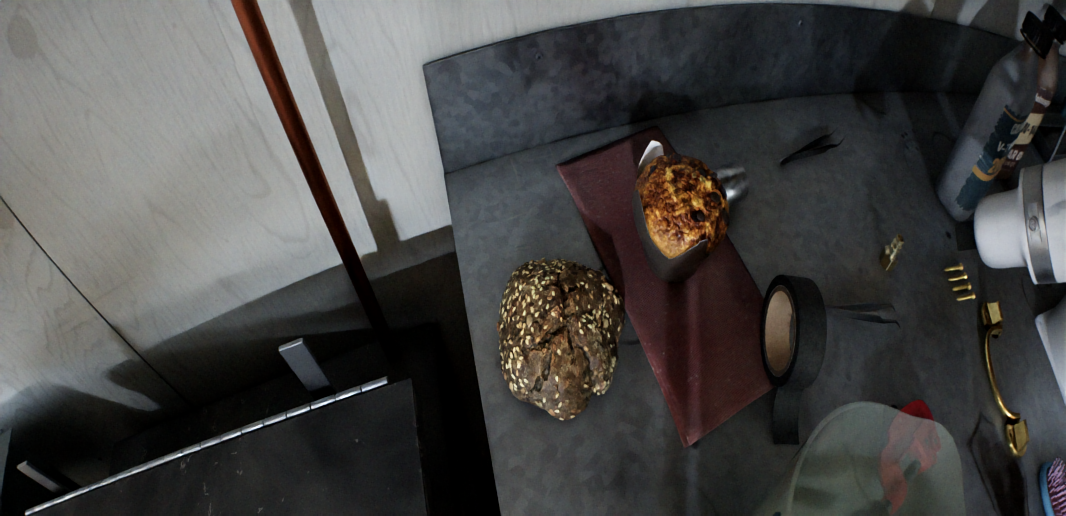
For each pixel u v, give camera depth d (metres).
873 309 0.379
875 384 0.353
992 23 0.388
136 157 0.373
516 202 0.471
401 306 0.650
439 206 0.538
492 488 1.245
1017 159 0.384
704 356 0.382
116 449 0.625
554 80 0.441
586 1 0.389
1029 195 0.200
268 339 0.626
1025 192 0.204
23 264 0.389
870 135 0.464
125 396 0.619
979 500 0.295
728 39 0.429
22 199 0.337
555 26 0.404
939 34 0.414
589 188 0.463
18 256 0.379
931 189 0.426
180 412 0.689
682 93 0.476
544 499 0.360
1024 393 0.317
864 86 0.487
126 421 0.663
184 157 0.396
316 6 0.339
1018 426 0.297
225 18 0.318
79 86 0.297
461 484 0.568
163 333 0.555
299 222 0.501
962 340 0.352
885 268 0.392
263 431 0.405
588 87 0.454
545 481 0.365
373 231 0.540
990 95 0.292
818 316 0.305
